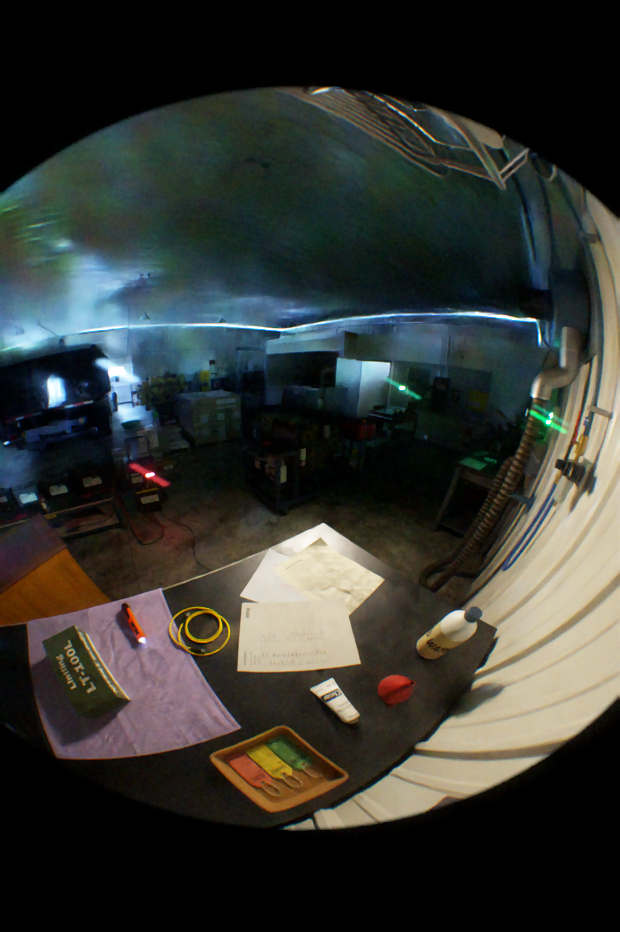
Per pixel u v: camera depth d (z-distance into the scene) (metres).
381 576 0.639
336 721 0.226
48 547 0.769
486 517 0.915
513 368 3.079
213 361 12.950
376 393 7.167
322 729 0.208
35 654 0.179
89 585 0.952
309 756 0.138
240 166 0.867
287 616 0.507
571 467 0.371
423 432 5.110
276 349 7.823
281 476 2.317
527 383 2.946
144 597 0.498
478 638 0.366
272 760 0.125
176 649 0.371
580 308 0.296
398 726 0.190
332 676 0.341
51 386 2.838
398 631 0.446
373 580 0.625
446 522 2.048
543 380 0.561
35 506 1.429
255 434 2.496
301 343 6.759
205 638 0.419
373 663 0.365
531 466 1.133
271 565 0.686
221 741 0.161
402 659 0.364
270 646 0.418
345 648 0.413
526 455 0.708
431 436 4.969
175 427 5.396
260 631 0.459
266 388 9.038
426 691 0.263
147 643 0.365
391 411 4.014
